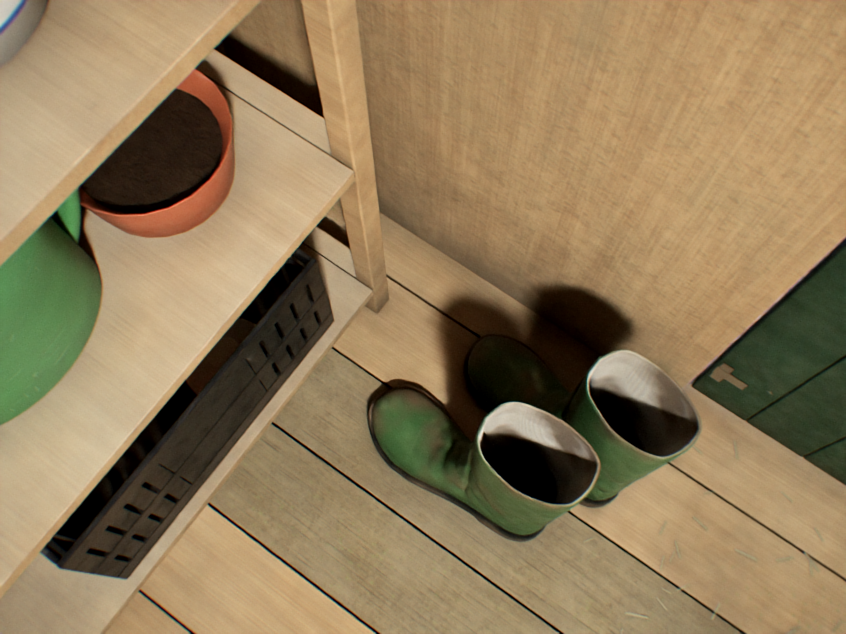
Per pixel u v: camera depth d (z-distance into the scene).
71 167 0.487
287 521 1.143
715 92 0.661
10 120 0.497
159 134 0.811
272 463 1.170
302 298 0.983
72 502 0.736
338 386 1.210
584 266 1.036
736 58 0.620
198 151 0.806
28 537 0.724
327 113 0.784
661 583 1.123
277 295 1.142
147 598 1.106
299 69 1.074
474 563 1.128
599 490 1.057
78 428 0.758
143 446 1.068
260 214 0.835
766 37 0.588
